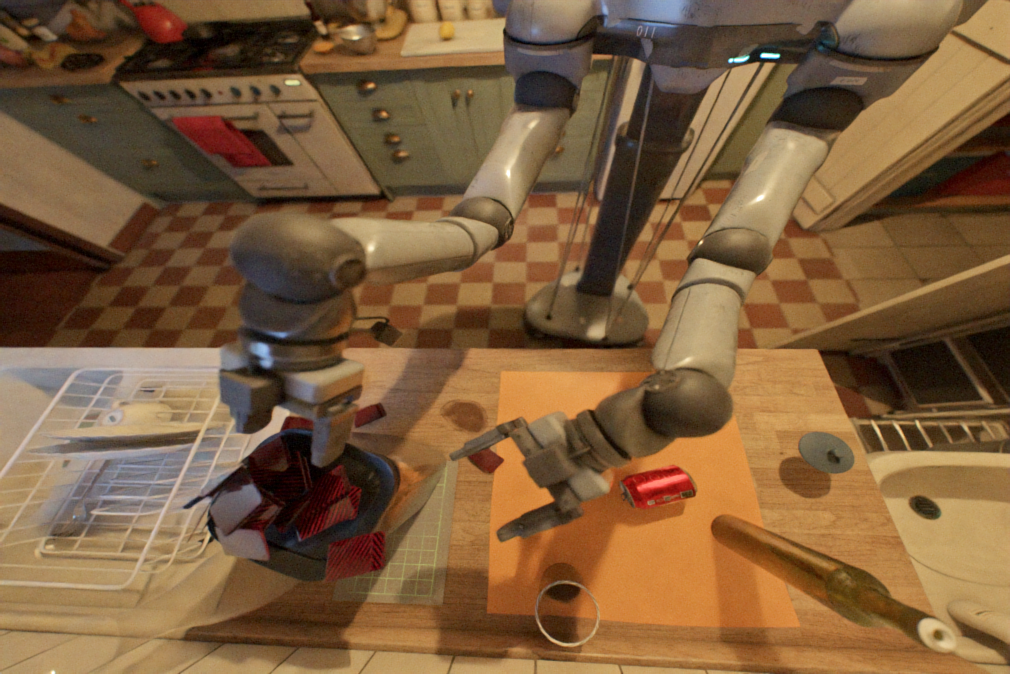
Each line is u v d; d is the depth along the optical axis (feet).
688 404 0.751
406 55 4.375
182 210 7.497
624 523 1.722
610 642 1.465
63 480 1.979
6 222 5.494
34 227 5.641
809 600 1.540
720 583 1.584
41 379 2.592
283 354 0.695
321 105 5.090
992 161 5.390
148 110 5.252
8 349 2.452
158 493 1.962
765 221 1.342
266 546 0.934
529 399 2.067
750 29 1.302
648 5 1.321
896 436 4.210
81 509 1.842
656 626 1.523
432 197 7.273
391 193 7.162
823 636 1.478
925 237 6.052
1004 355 3.366
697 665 1.352
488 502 1.804
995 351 3.430
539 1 1.313
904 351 4.228
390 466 1.150
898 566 1.583
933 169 5.502
